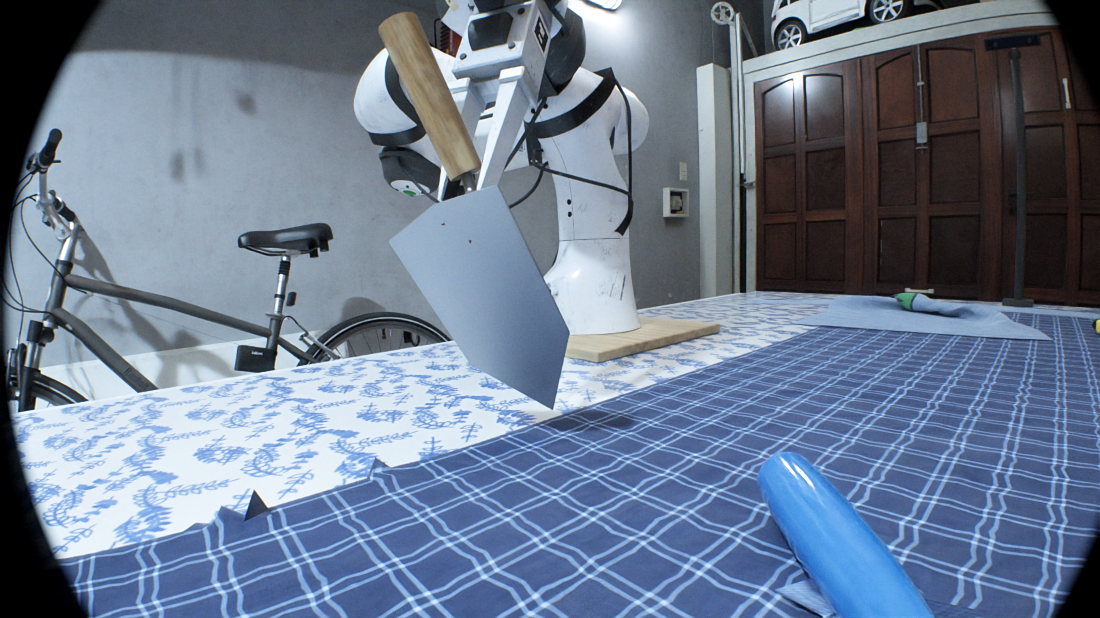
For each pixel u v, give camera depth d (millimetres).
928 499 244
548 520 251
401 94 651
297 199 1722
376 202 1917
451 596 194
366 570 211
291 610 183
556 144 683
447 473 311
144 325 1432
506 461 326
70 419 419
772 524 236
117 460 328
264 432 394
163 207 1443
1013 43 864
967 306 773
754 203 3295
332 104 1771
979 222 2353
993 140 2244
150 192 1413
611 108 696
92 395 1295
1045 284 2159
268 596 190
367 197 1892
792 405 413
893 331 722
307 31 1680
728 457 317
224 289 1587
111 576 190
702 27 3265
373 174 1900
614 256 730
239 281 1617
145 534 232
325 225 1475
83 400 1031
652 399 447
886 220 2714
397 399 482
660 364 584
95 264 1324
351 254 1869
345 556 222
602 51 2661
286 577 204
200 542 225
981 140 2286
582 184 707
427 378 561
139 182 1388
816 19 2905
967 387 428
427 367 618
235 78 1543
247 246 1361
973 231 2387
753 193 3292
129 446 357
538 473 306
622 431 372
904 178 2610
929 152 2487
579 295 726
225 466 325
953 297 2494
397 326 1686
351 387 533
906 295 911
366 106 705
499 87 368
